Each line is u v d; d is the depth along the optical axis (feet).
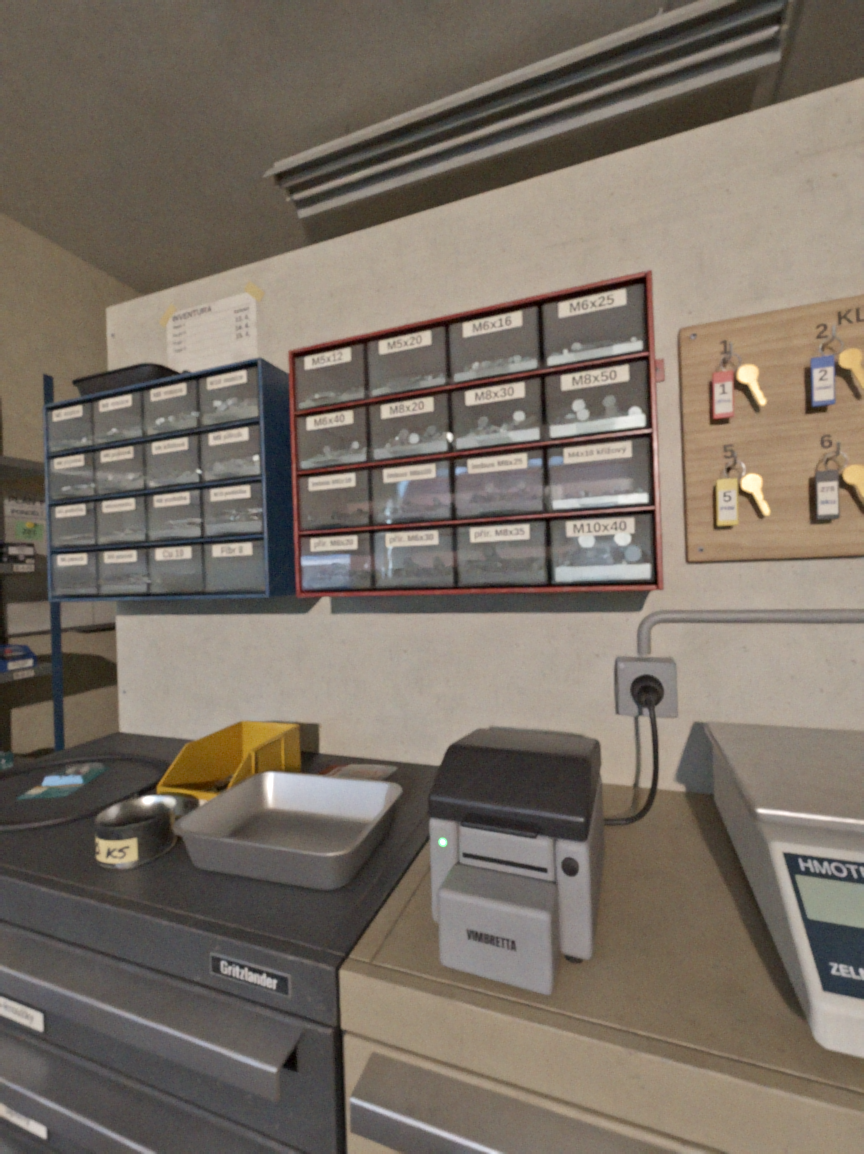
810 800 1.265
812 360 1.867
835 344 1.899
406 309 2.571
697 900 1.438
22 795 2.321
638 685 2.010
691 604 2.128
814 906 1.084
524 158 6.071
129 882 1.620
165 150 5.785
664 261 2.154
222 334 2.976
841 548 1.898
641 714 2.076
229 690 2.985
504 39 4.705
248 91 5.121
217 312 2.988
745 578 2.059
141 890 1.575
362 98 5.238
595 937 1.308
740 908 1.398
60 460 2.760
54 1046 1.590
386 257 2.607
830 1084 0.924
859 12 4.579
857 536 1.880
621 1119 1.013
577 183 2.275
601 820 1.559
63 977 1.448
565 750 1.447
